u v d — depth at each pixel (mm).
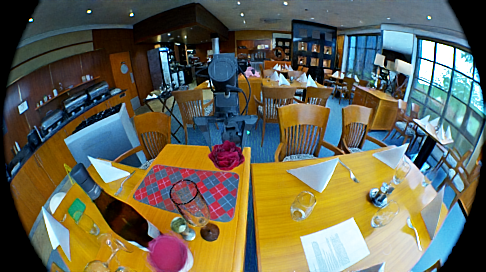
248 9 3651
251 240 918
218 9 3482
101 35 1871
